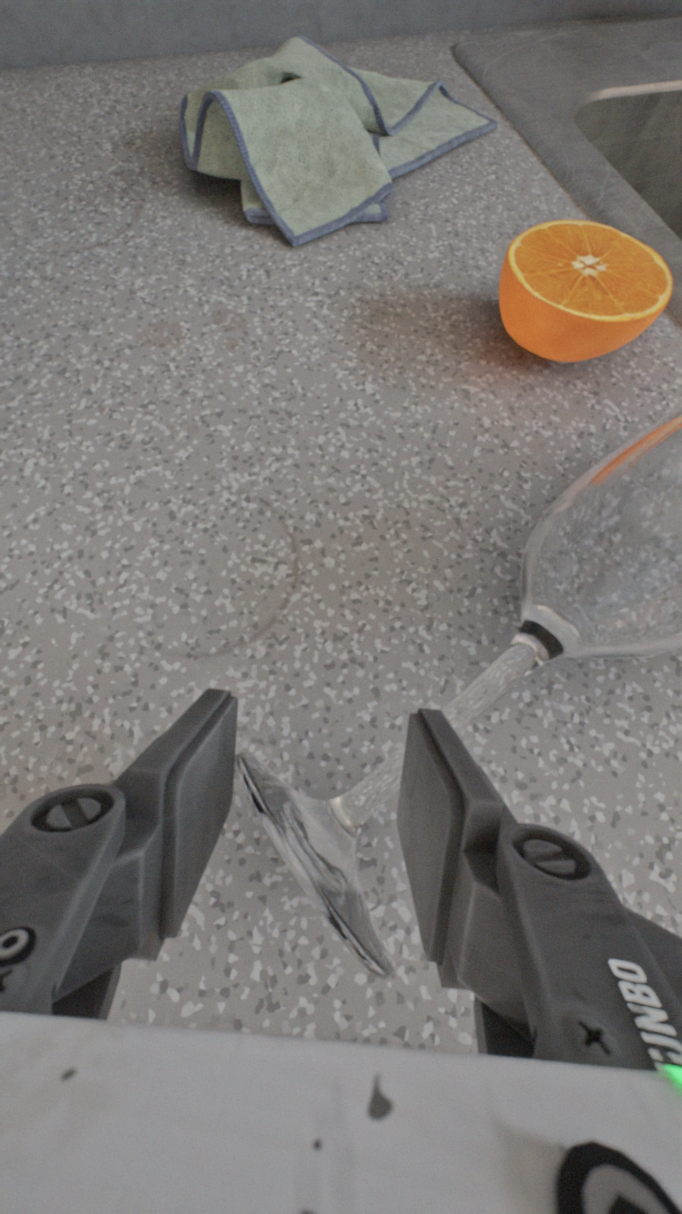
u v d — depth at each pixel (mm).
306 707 141
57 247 220
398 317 210
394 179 253
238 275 217
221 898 121
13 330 198
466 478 176
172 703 140
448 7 319
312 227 227
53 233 224
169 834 62
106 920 53
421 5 315
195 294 211
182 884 68
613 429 189
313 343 202
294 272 220
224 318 206
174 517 165
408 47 315
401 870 125
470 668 147
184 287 213
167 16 286
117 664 144
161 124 266
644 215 244
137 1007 112
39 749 133
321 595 155
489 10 327
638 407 194
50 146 253
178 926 68
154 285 212
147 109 272
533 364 202
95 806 56
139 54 297
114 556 158
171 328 202
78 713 138
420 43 318
